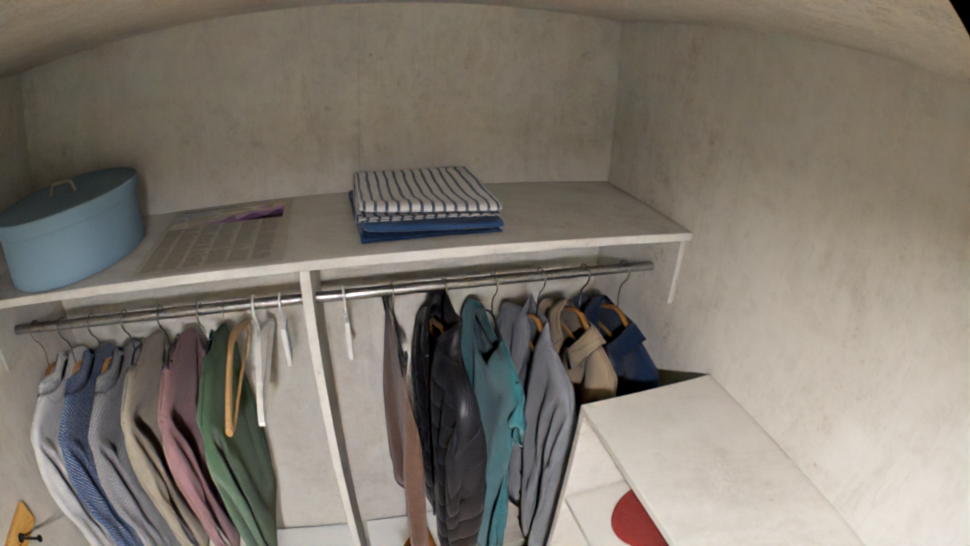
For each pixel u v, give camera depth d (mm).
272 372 1435
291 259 877
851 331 667
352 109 1153
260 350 1000
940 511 433
